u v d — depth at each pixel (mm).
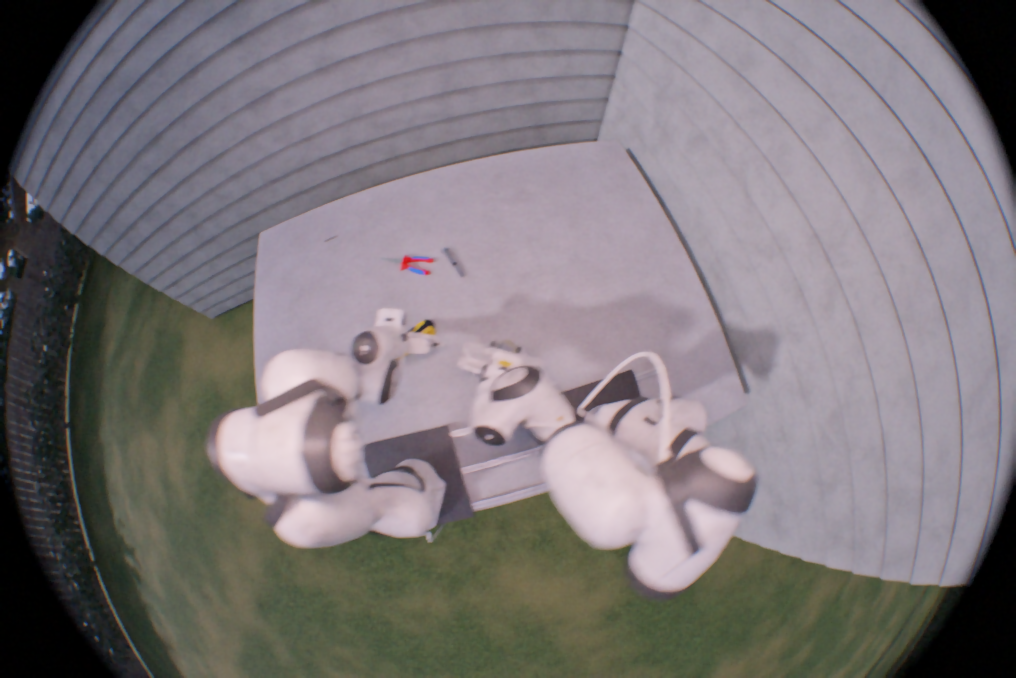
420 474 815
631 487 315
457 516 861
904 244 335
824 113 429
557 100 1361
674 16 708
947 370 231
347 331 1053
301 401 335
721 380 1014
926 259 274
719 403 989
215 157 925
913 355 350
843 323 598
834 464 646
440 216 1192
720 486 259
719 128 838
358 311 1075
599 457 362
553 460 401
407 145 1392
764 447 1019
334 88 947
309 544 299
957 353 195
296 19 591
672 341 1055
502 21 889
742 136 761
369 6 671
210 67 550
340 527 344
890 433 422
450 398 993
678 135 1056
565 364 1029
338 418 324
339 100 1015
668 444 477
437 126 1346
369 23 742
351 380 470
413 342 835
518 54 1069
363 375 648
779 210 737
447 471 902
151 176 747
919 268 302
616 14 900
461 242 1157
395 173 1538
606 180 1262
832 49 281
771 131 638
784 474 903
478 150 1574
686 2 618
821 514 679
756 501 1073
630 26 946
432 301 1087
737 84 665
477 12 829
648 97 1113
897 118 214
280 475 271
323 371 395
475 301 1089
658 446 492
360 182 1504
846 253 536
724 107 764
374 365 638
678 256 1158
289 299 1087
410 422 968
